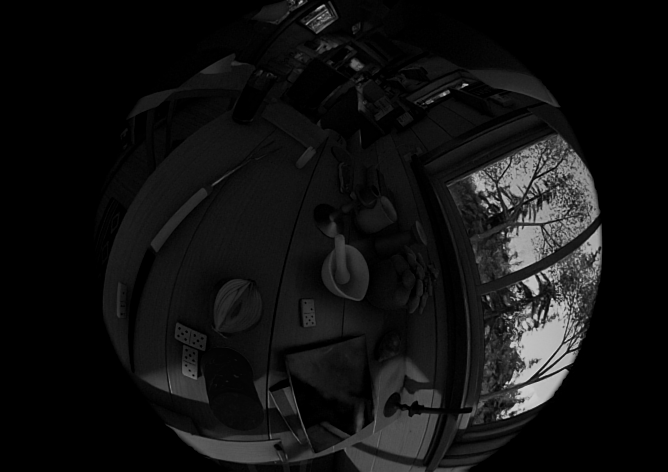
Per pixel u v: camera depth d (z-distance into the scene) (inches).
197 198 6.23
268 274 9.08
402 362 14.98
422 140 29.05
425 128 29.65
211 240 7.03
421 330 16.27
